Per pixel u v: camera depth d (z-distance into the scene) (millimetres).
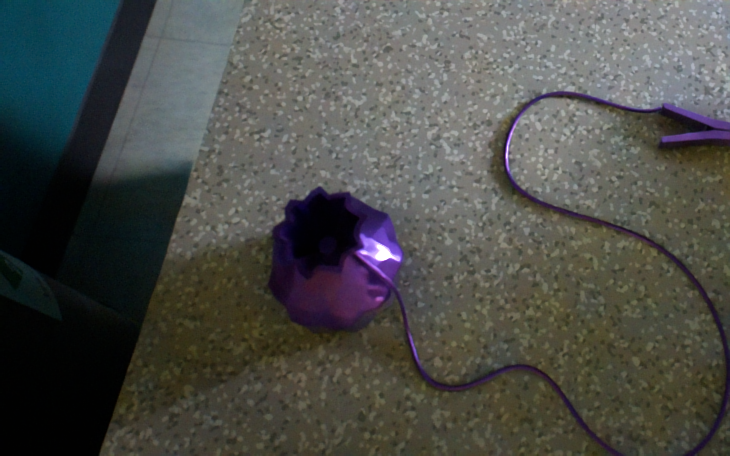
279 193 541
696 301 530
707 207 554
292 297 482
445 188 548
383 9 596
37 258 1335
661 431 501
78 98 1383
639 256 539
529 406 502
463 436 494
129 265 1398
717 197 557
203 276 520
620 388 508
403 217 539
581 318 522
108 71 1453
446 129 564
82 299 871
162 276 519
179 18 1570
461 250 533
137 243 1412
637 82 585
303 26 587
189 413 491
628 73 587
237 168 546
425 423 495
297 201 452
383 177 549
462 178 551
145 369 499
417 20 594
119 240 1412
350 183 546
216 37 1559
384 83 574
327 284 474
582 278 531
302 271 438
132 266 1398
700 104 582
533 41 593
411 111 567
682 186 558
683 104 581
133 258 1403
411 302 520
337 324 482
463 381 505
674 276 535
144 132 1484
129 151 1469
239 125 557
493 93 576
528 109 573
